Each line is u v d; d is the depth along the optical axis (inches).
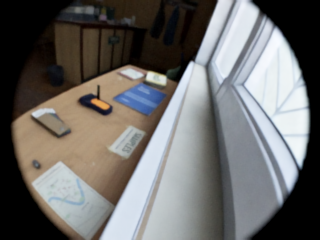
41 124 16.68
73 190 11.92
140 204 7.28
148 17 125.66
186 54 135.94
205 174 10.20
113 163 15.70
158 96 31.77
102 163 15.28
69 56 69.09
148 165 9.49
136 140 19.57
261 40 11.11
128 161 16.50
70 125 18.20
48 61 95.55
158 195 7.99
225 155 11.13
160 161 10.18
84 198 11.71
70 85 76.87
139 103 26.98
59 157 14.11
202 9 109.60
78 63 70.04
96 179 13.61
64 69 75.06
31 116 17.08
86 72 78.02
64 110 20.13
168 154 10.81
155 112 26.83
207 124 16.20
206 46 44.05
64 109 20.30
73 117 19.56
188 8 111.69
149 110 25.96
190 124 15.16
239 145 8.31
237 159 7.90
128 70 40.23
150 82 35.43
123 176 14.79
